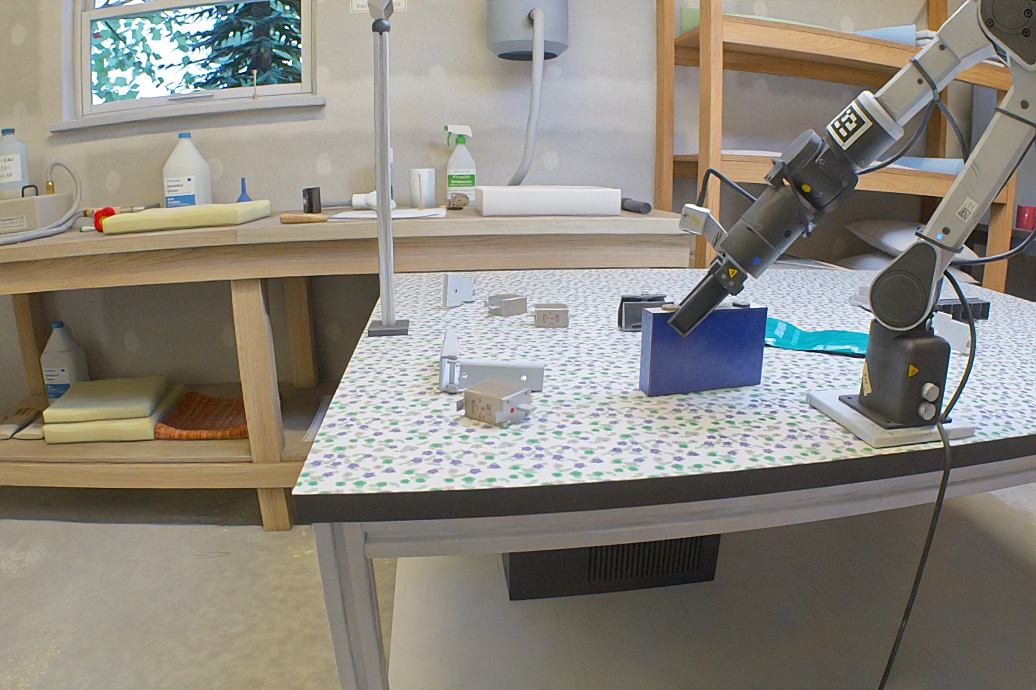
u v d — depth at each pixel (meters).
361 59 2.113
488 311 1.109
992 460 0.566
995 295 1.357
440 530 0.531
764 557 1.247
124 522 1.759
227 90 2.164
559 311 1.002
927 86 0.511
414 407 0.675
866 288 1.184
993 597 1.030
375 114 0.891
